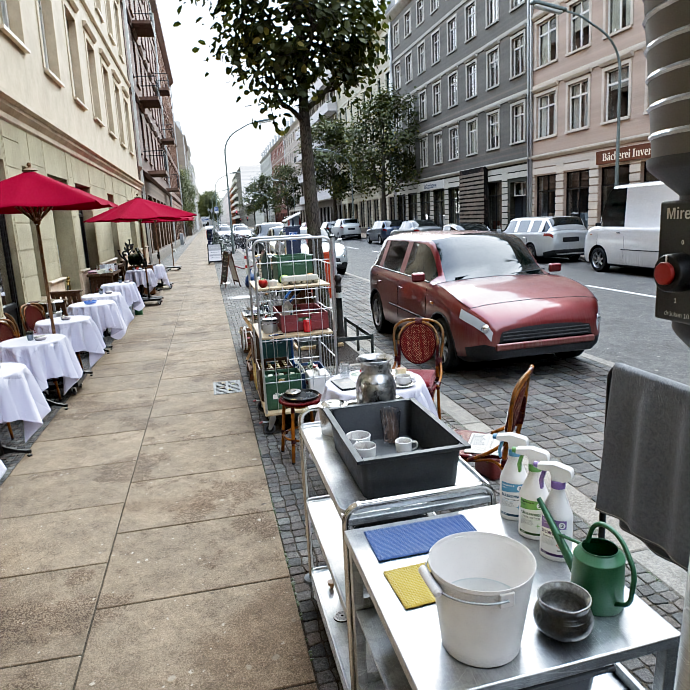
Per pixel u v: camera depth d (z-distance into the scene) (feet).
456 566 4.081
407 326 15.670
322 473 6.575
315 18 22.620
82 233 44.102
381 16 24.381
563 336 19.790
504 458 10.132
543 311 19.646
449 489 5.808
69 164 37.591
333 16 22.251
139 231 78.467
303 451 8.260
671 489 7.877
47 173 31.977
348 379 12.223
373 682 5.646
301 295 30.960
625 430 8.685
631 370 8.447
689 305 1.971
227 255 53.388
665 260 1.968
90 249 44.732
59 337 19.010
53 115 34.791
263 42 21.395
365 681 5.639
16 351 17.807
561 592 4.027
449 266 22.749
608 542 4.188
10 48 27.276
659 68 1.880
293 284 15.737
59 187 18.679
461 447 5.922
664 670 3.868
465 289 20.895
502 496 5.405
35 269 28.124
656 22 1.856
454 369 21.244
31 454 15.407
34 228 29.451
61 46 38.452
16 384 14.522
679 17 1.747
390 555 4.904
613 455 8.944
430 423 6.851
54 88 35.581
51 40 36.546
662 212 2.048
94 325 23.354
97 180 47.386
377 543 5.099
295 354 25.569
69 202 18.001
